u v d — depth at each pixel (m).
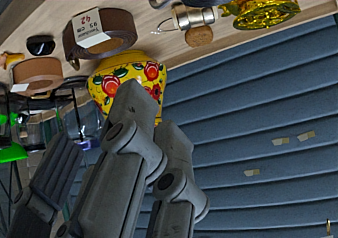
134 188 0.094
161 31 0.453
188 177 0.122
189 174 0.130
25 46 0.367
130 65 0.470
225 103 0.934
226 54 0.917
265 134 0.859
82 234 0.080
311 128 0.768
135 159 0.102
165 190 0.117
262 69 0.848
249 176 0.899
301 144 0.790
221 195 0.967
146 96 0.147
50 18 0.314
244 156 0.906
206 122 0.984
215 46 0.556
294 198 0.810
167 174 0.123
